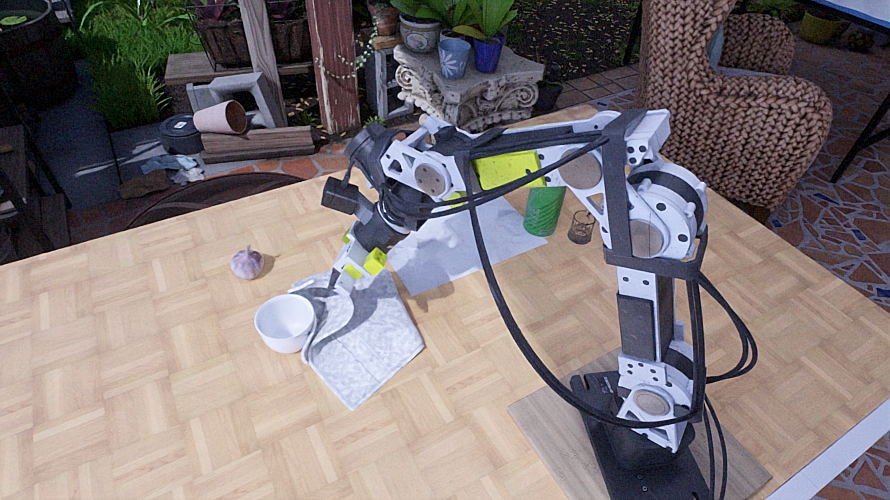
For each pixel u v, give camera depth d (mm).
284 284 902
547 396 755
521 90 2383
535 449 701
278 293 887
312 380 770
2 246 1680
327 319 809
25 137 1866
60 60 2701
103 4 3419
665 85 1950
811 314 909
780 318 899
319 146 2583
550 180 502
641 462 660
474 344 830
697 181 481
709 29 1780
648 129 445
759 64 2402
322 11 2247
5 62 2410
